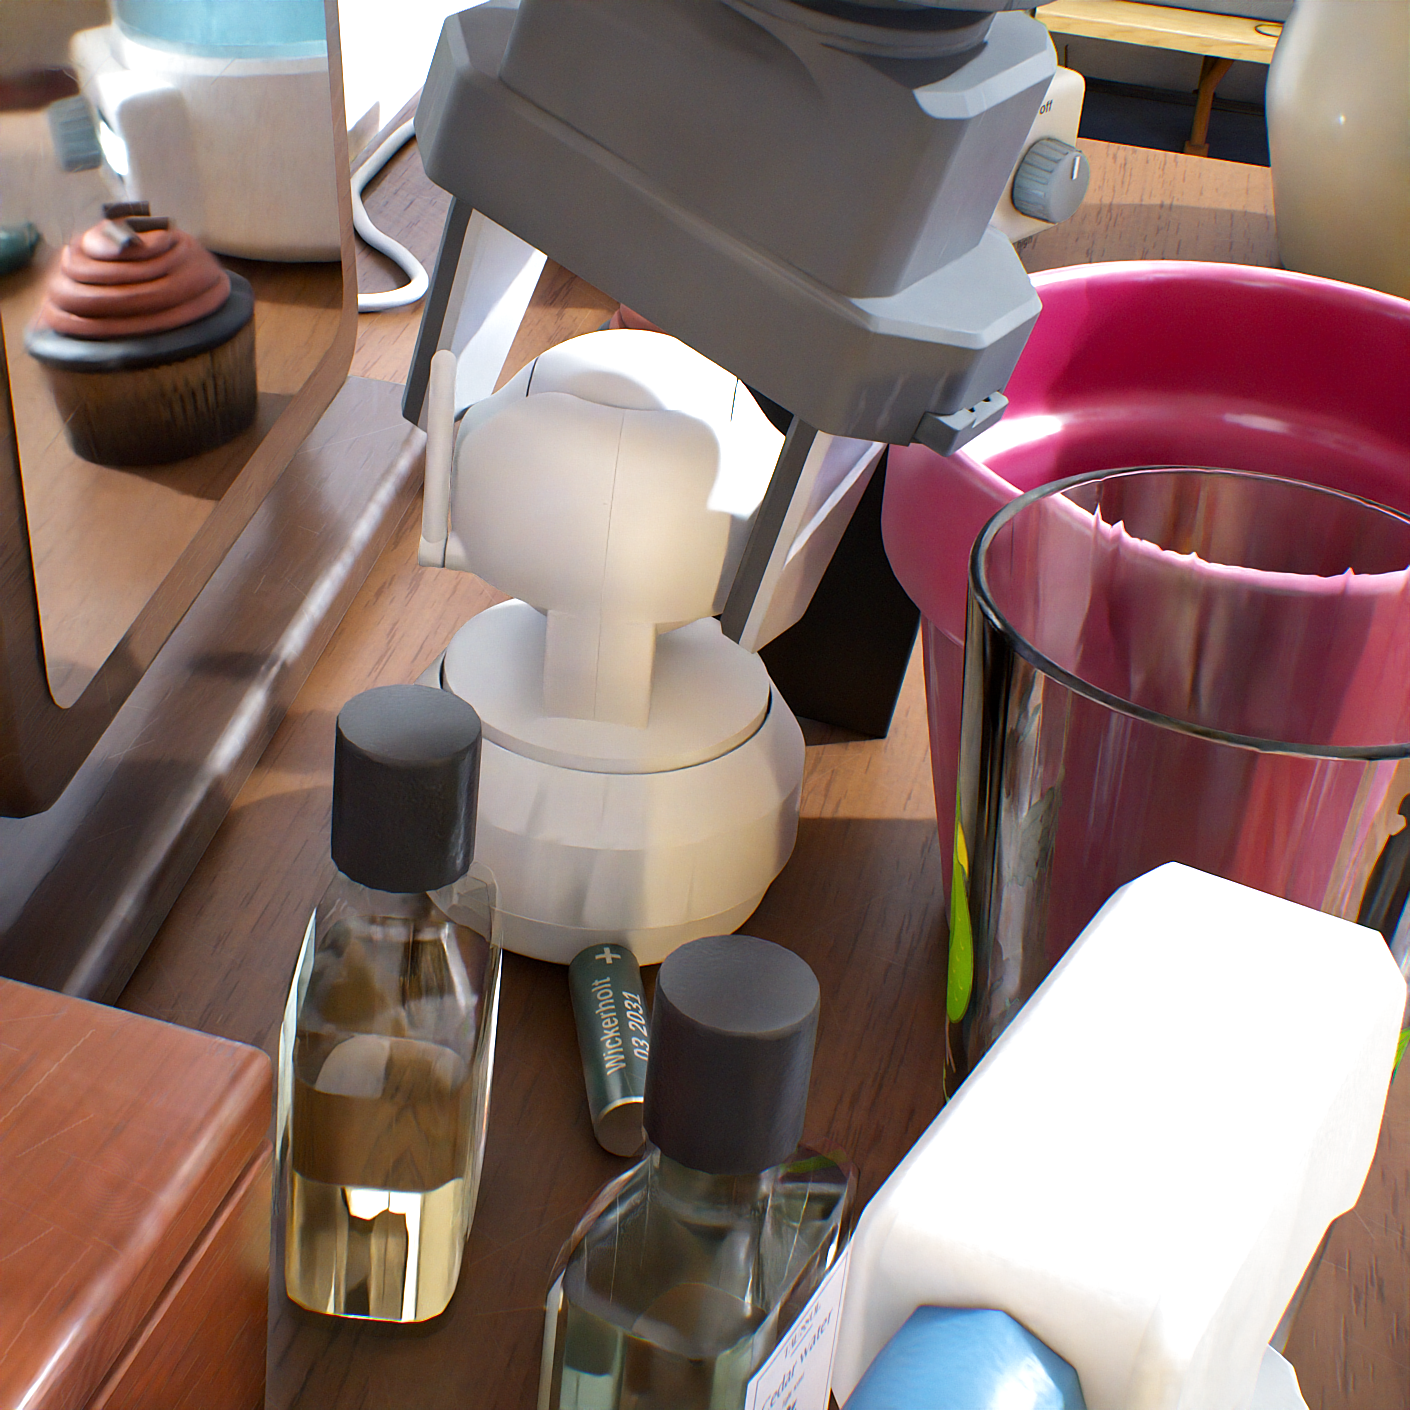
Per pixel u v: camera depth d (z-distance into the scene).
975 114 0.492
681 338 0.525
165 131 0.609
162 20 0.602
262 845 0.640
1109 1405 0.197
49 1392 0.393
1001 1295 0.199
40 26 0.541
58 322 0.560
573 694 0.584
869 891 0.642
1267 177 1.038
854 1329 0.207
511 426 0.568
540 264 0.588
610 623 0.571
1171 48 2.598
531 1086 0.576
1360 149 0.901
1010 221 0.924
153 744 0.639
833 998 0.608
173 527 0.631
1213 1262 0.203
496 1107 0.570
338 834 0.487
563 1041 0.589
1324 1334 0.532
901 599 0.678
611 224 0.525
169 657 0.671
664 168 0.518
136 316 0.600
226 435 0.661
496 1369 0.509
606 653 0.575
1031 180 0.910
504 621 0.618
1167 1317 0.197
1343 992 0.236
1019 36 0.516
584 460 0.560
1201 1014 0.230
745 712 0.601
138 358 0.603
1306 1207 0.233
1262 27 2.616
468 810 0.485
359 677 0.703
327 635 0.706
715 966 0.430
